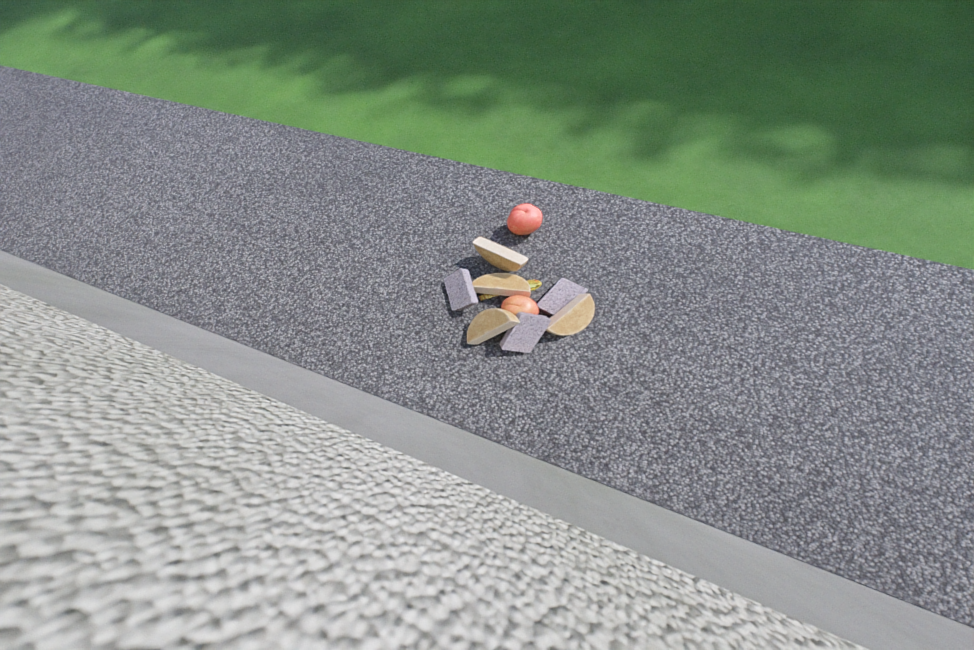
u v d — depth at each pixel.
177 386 0.285
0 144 0.771
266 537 0.153
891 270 0.473
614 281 0.506
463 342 0.493
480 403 0.459
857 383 0.425
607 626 0.167
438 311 0.515
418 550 0.178
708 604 0.218
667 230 0.530
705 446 0.415
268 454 0.224
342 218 0.599
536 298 0.508
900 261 0.477
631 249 0.523
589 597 0.185
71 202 0.679
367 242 0.575
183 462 0.187
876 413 0.411
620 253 0.523
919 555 0.359
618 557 0.241
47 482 0.143
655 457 0.416
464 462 0.334
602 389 0.451
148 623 0.103
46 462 0.154
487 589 0.166
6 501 0.129
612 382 0.453
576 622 0.163
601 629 0.164
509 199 0.580
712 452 0.412
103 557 0.119
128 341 0.359
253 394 0.325
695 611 0.205
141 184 0.679
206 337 0.498
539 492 0.320
